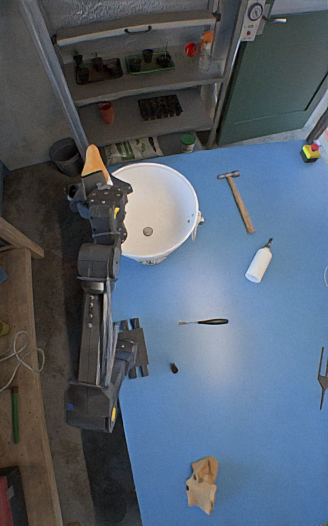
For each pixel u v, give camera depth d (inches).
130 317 33.45
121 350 25.33
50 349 59.48
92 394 13.97
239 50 55.24
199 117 59.69
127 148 69.11
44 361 53.24
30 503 40.20
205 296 34.22
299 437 27.85
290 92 64.36
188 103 61.54
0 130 62.28
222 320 32.49
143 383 30.66
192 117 59.71
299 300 33.74
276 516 24.83
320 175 40.85
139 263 35.95
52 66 22.28
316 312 33.11
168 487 26.40
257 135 79.43
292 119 75.88
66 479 49.42
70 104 27.25
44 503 40.26
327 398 29.27
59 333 60.77
